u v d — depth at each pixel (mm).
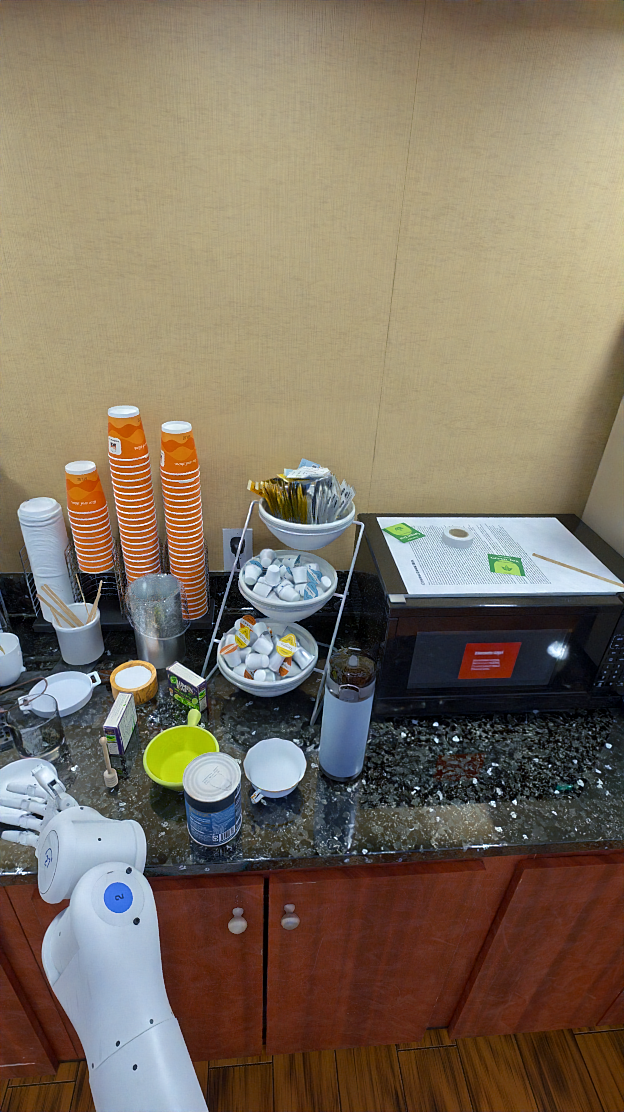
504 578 1025
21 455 1159
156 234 975
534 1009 1248
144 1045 466
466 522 1219
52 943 548
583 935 1077
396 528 1173
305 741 1035
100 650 1205
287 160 936
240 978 1048
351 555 1357
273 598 1074
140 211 955
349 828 889
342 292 1049
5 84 856
